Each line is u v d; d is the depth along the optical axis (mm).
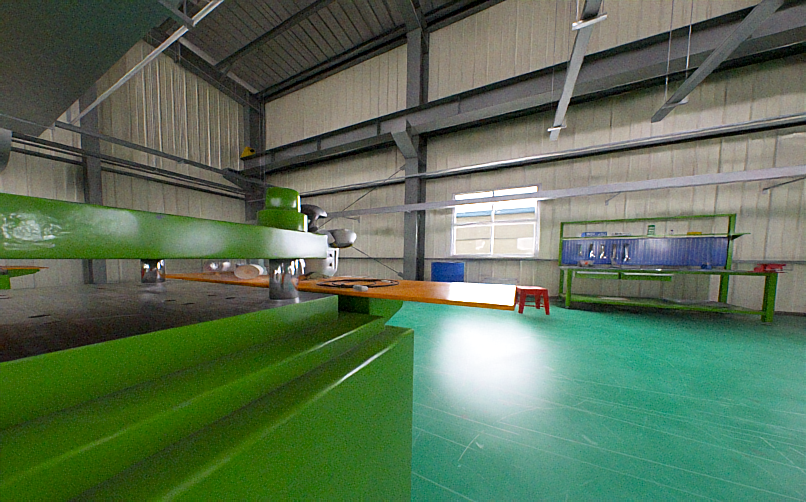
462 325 2298
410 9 3939
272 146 6748
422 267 4846
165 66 5080
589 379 1284
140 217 188
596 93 3428
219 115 6005
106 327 203
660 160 3286
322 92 5863
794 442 850
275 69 5819
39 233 149
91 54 1317
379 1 4270
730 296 3058
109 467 133
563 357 1568
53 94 1647
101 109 4336
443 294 402
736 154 2984
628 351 1679
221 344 235
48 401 149
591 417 976
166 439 154
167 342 199
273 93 6599
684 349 1725
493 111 3625
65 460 120
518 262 4118
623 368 1417
